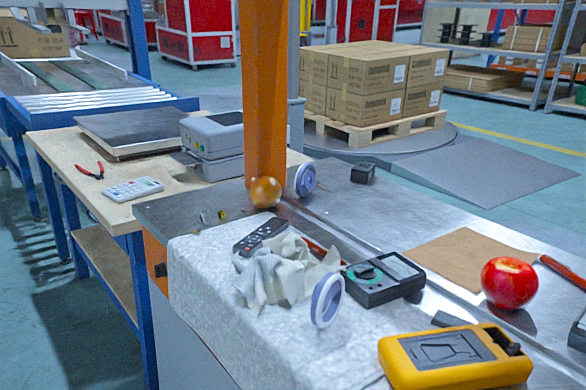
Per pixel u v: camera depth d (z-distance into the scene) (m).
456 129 4.210
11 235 2.561
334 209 1.157
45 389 1.645
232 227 1.057
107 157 1.721
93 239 2.030
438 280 0.893
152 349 1.542
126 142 1.681
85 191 1.452
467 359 0.660
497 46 5.460
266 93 1.122
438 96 4.085
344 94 3.733
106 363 1.740
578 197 3.098
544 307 0.832
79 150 1.780
